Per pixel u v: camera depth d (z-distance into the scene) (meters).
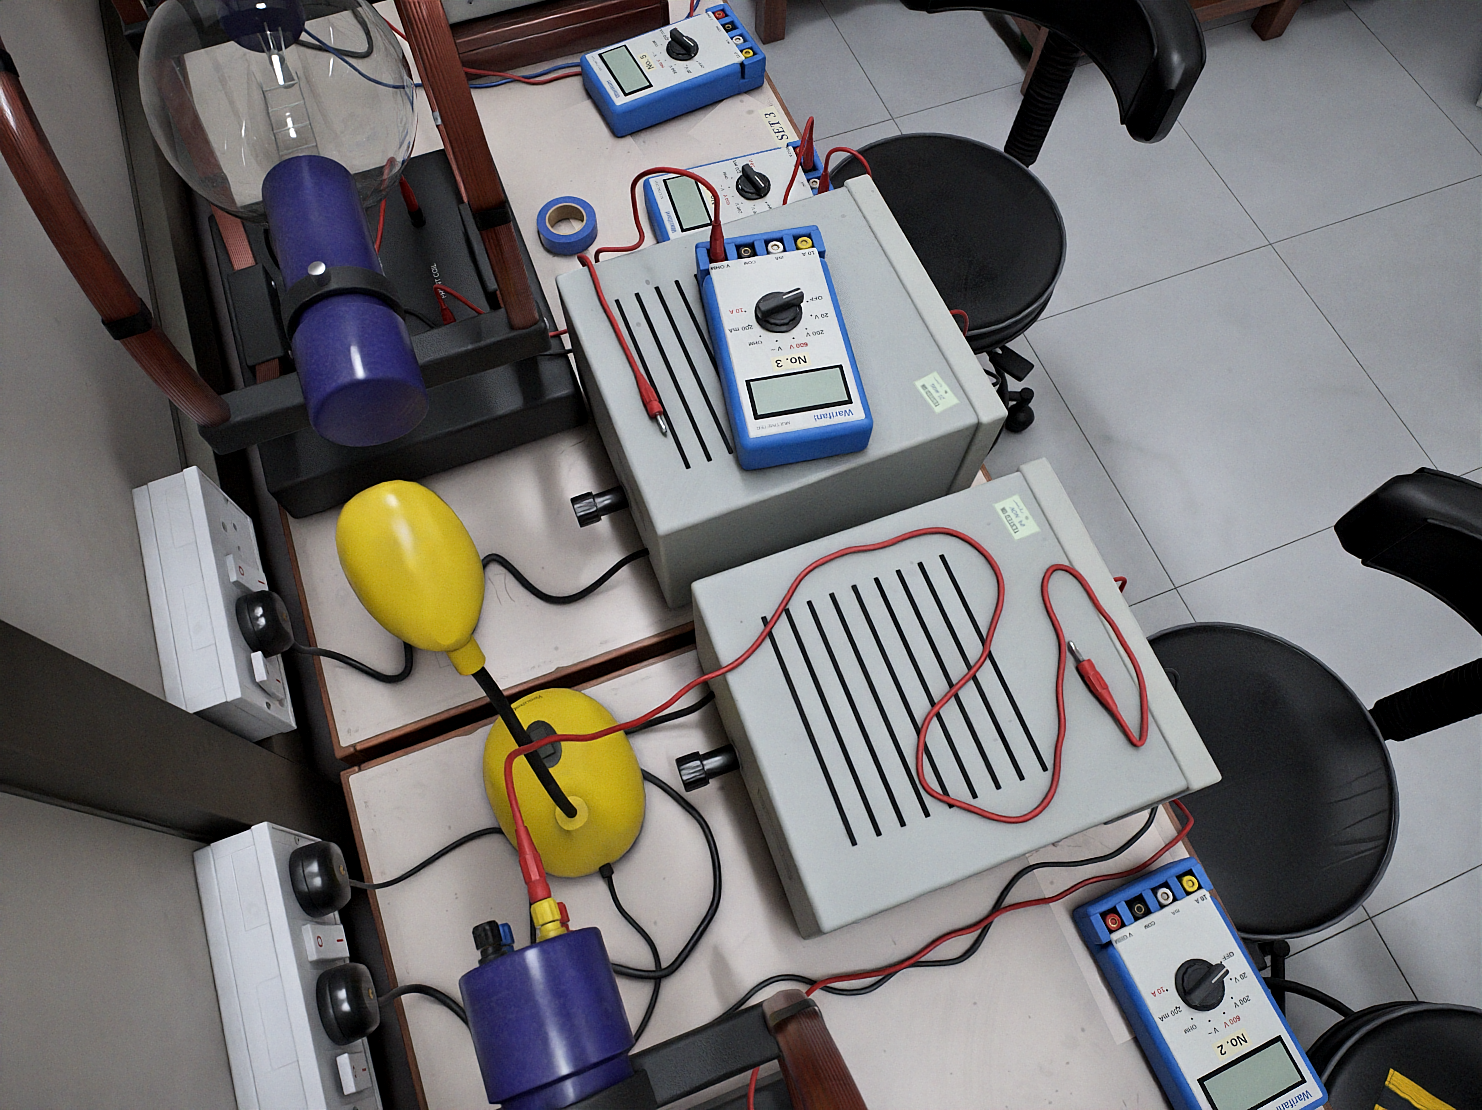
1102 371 1.928
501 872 0.718
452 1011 0.678
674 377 0.697
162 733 0.535
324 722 0.910
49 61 0.788
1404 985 1.496
